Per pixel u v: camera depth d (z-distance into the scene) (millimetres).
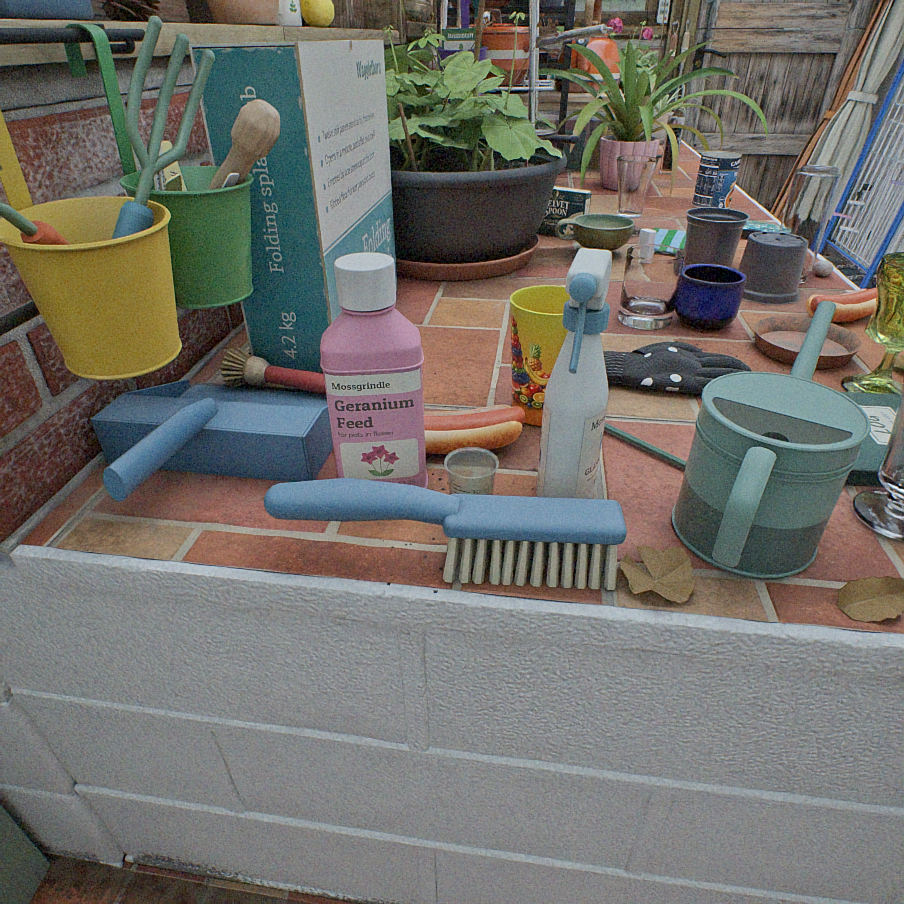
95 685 611
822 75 2933
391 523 519
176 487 564
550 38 1291
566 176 1781
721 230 1013
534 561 449
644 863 645
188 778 695
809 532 439
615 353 732
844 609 433
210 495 554
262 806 708
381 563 480
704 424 447
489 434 579
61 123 520
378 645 508
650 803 578
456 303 942
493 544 446
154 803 735
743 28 2896
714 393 457
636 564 469
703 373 698
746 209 1429
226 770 667
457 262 1015
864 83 2610
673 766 543
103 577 493
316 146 603
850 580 432
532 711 527
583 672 489
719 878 646
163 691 598
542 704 520
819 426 475
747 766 527
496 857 682
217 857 813
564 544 442
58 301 403
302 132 582
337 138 661
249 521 523
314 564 480
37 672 615
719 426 428
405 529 513
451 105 1033
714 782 548
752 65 2954
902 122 2423
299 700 571
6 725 666
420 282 1025
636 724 517
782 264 900
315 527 516
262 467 564
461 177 890
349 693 552
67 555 493
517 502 448
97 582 498
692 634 430
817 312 554
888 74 2786
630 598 447
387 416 491
